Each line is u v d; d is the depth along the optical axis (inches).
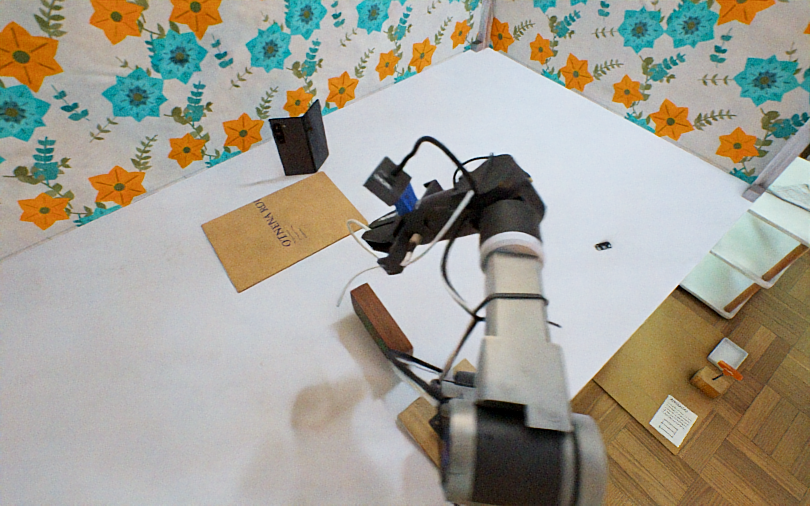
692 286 69.84
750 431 57.23
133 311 30.65
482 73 50.94
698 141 40.89
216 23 32.93
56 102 29.32
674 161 41.25
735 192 38.65
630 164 40.93
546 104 47.04
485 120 45.14
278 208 36.81
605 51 43.36
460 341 15.28
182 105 35.03
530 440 9.99
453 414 10.38
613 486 53.06
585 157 41.52
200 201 37.49
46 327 29.82
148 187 37.43
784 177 59.74
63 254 33.78
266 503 23.33
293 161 38.35
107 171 34.33
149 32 30.39
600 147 42.49
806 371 62.48
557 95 48.15
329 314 30.61
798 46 31.86
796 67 32.57
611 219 36.50
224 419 26.06
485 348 11.38
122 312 30.60
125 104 32.21
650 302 31.41
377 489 23.78
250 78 37.46
